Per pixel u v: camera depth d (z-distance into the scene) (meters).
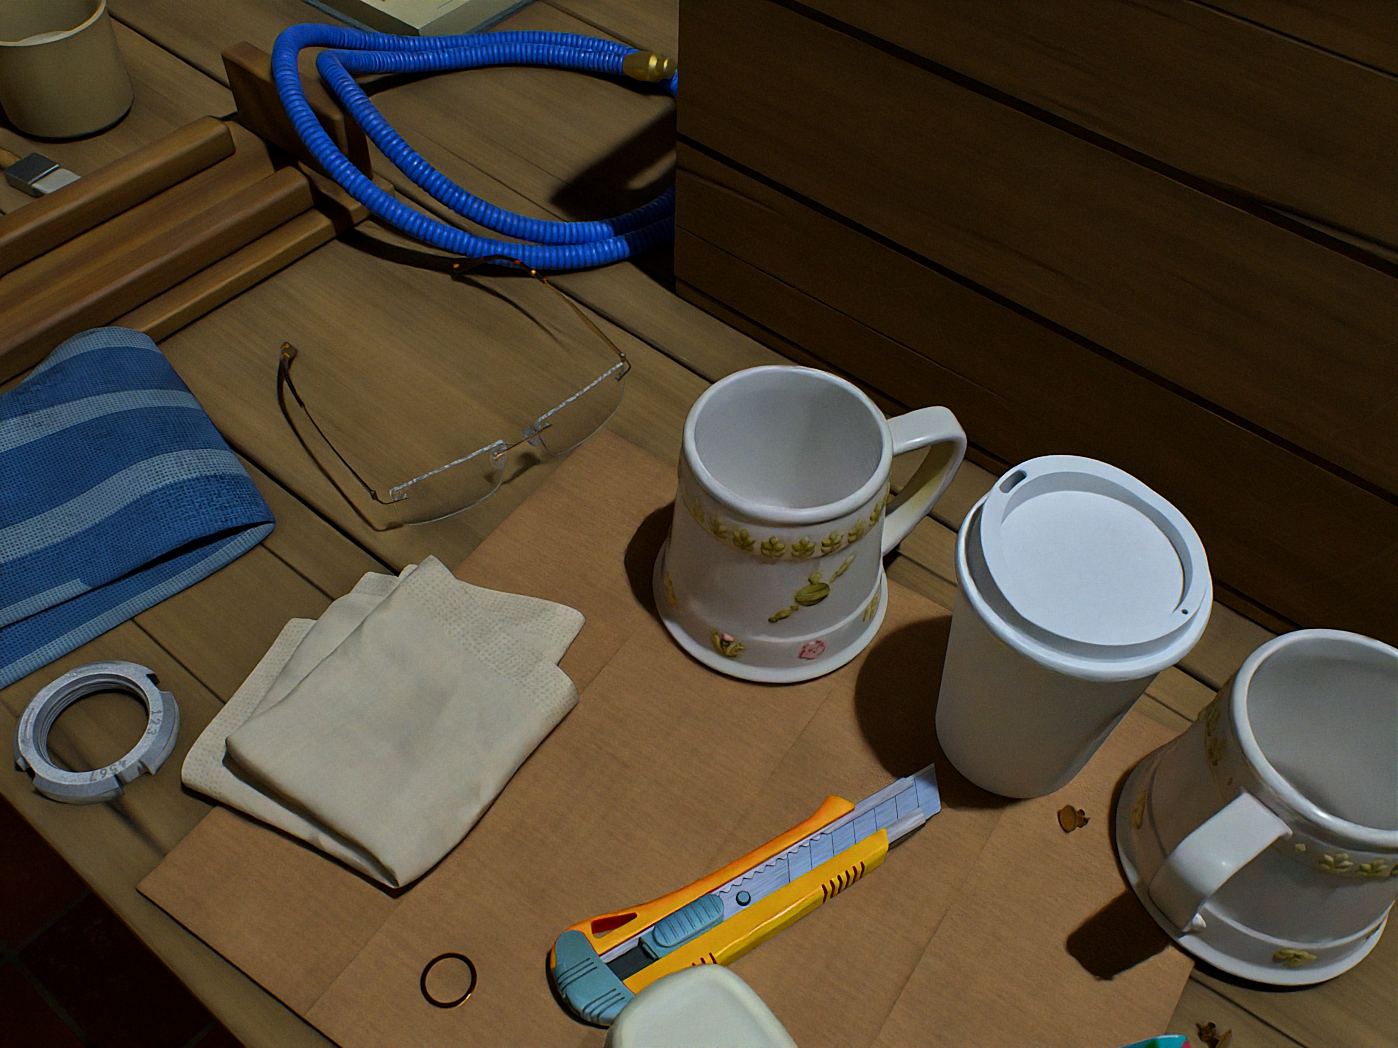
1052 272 0.520
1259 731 0.496
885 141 0.532
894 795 0.491
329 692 0.491
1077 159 0.480
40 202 0.663
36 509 0.564
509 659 0.513
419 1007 0.445
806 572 0.486
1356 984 0.469
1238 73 0.422
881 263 0.577
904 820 0.485
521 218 0.679
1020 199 0.508
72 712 0.516
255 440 0.611
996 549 0.422
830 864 0.469
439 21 0.816
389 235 0.710
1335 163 0.420
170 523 0.556
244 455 0.609
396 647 0.508
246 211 0.666
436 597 0.522
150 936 0.461
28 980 1.210
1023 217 0.512
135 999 1.204
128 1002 1.202
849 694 0.532
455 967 0.454
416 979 0.451
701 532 0.491
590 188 0.744
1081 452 0.571
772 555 0.477
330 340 0.656
